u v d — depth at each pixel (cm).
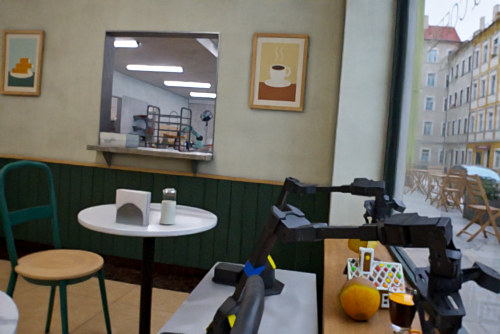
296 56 281.1
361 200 239.3
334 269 158.9
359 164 238.7
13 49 324.2
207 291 143.1
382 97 234.9
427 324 61.8
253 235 291.5
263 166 289.5
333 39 277.0
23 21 322.8
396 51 226.9
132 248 309.7
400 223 64.3
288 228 76.6
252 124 289.9
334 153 262.2
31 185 325.2
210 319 120.7
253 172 291.1
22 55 322.8
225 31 291.1
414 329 107.7
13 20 324.5
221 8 291.0
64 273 159.6
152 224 147.5
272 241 86.8
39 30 317.5
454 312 57.5
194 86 1239.7
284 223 78.3
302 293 149.0
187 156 283.0
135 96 1167.6
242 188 291.7
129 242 310.0
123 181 309.1
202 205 297.9
